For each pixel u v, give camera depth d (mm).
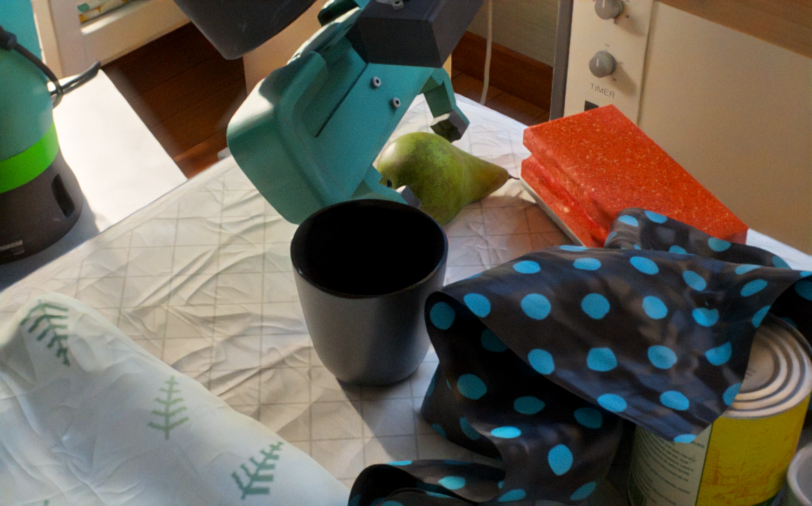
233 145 751
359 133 771
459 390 608
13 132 1072
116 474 671
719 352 602
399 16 712
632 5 1445
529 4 1826
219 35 754
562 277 622
